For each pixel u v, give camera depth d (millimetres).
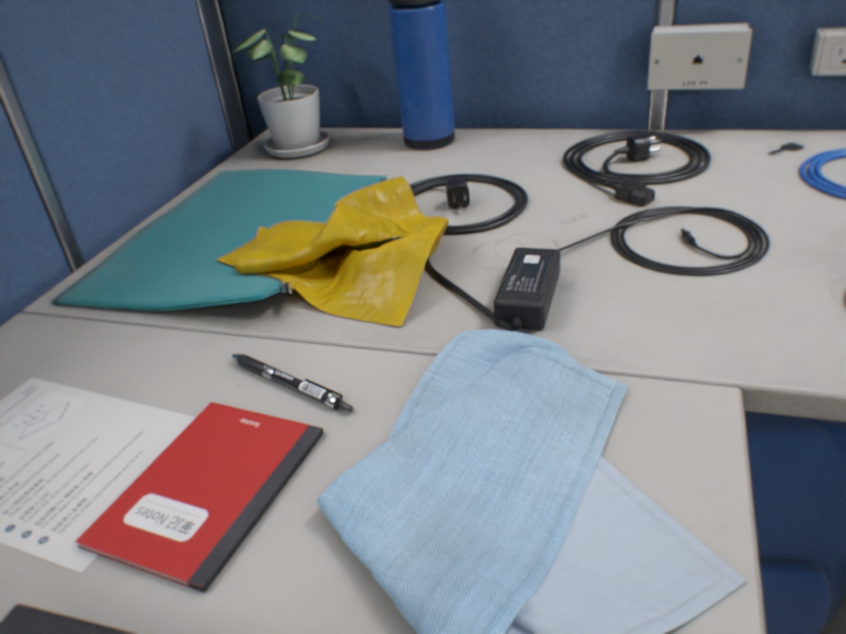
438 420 506
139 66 986
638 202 818
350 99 1166
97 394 617
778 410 548
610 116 1059
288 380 592
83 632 383
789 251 706
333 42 1121
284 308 708
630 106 1042
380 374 603
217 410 573
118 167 964
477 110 1113
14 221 813
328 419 561
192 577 439
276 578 440
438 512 453
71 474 535
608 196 852
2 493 525
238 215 897
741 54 920
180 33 1064
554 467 484
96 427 579
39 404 613
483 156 1000
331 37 1118
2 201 796
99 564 462
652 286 676
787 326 604
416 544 428
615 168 920
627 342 607
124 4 949
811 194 805
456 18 1047
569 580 411
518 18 1021
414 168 987
